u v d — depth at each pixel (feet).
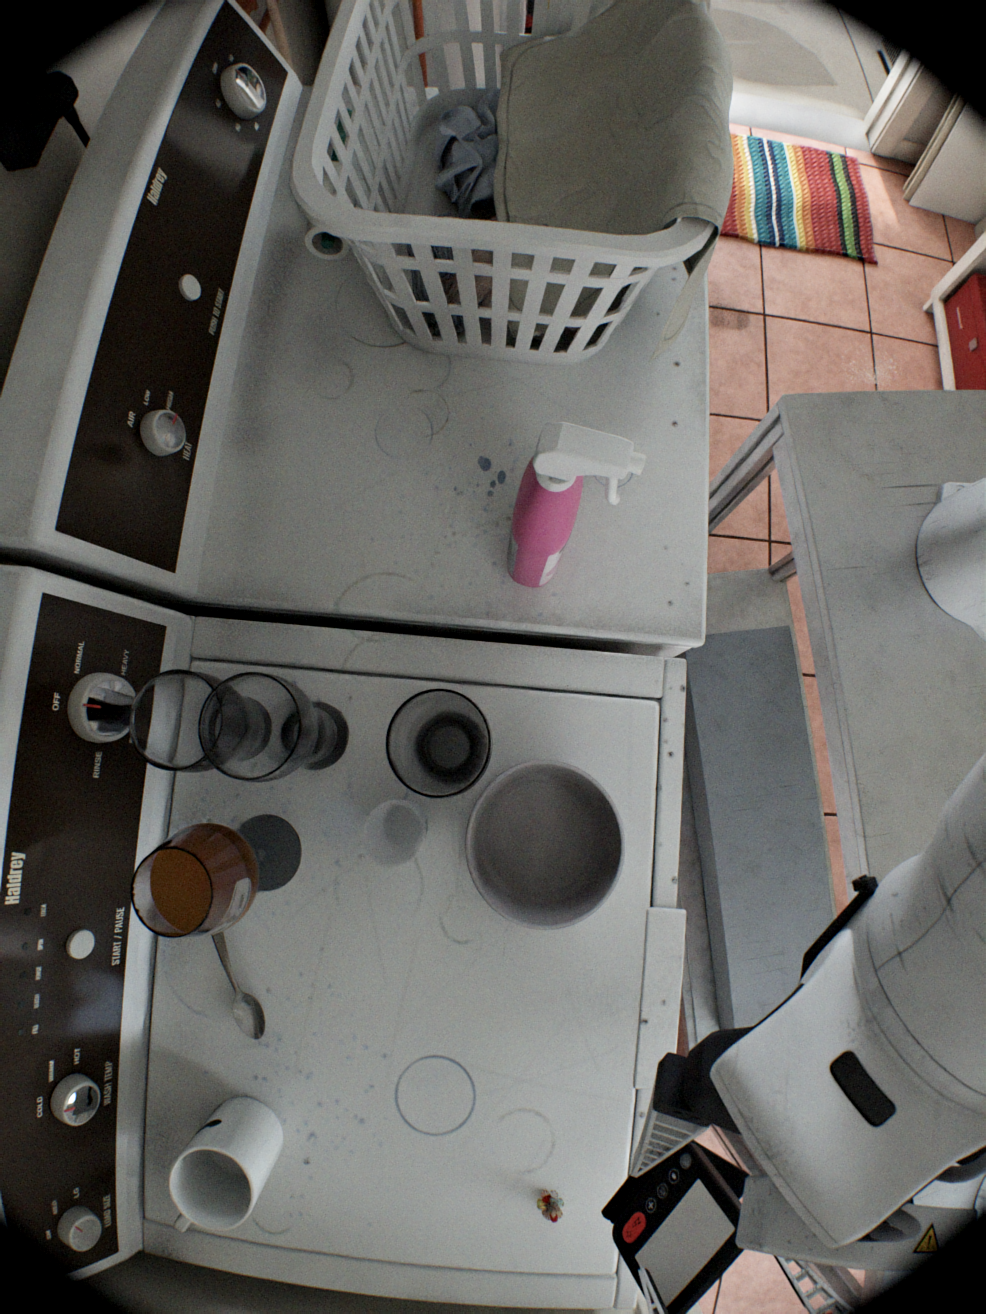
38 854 1.694
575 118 2.154
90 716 1.784
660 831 2.139
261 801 2.116
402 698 2.172
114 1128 1.857
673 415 2.357
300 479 2.301
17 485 1.706
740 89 6.191
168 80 1.939
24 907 1.648
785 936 4.159
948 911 0.528
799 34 6.401
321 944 2.052
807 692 5.232
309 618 2.368
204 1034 2.002
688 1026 4.412
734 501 3.047
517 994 2.038
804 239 5.850
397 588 2.247
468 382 2.365
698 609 2.250
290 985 2.031
